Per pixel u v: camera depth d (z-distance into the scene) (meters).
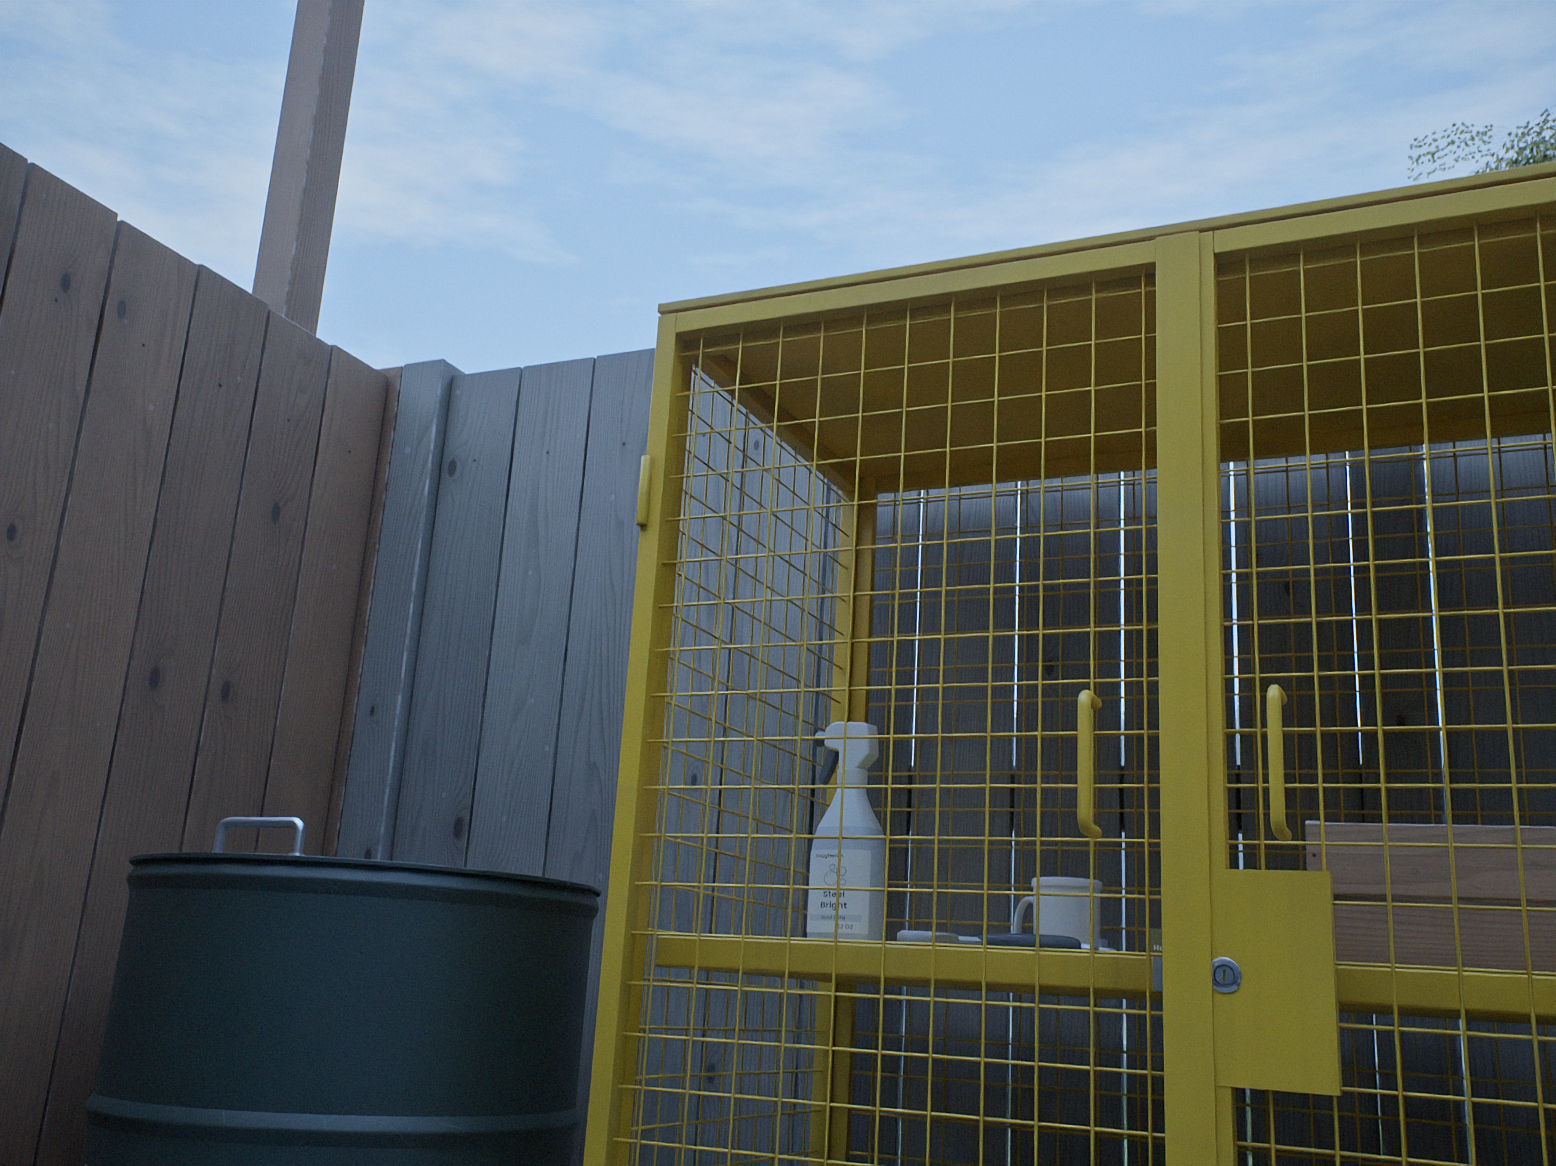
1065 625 2.119
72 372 2.123
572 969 1.860
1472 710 1.821
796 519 2.343
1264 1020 1.274
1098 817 2.028
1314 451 1.977
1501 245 1.416
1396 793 1.863
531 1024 1.771
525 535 2.552
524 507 2.569
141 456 2.221
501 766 2.446
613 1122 1.504
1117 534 2.123
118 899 2.141
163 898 1.732
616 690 2.394
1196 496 1.416
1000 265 1.572
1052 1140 1.943
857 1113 1.998
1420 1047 1.780
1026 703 2.112
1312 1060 1.252
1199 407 1.438
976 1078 2.003
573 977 1.864
